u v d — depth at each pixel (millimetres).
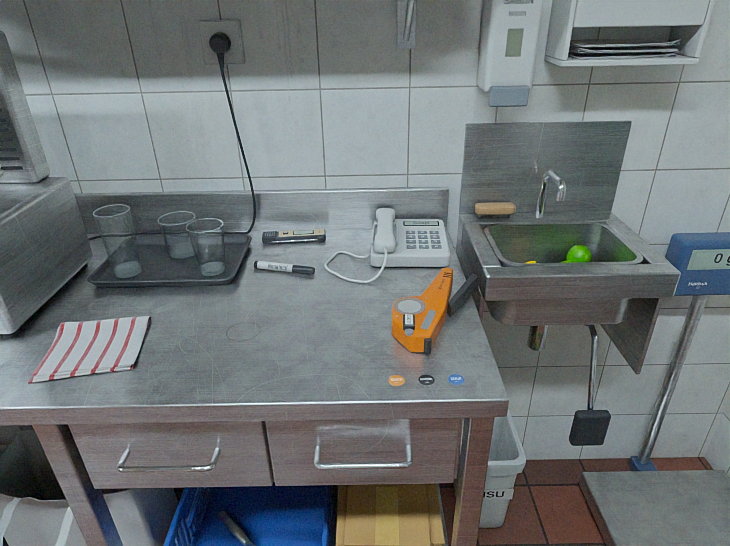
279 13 1052
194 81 1115
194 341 857
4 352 840
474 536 905
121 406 724
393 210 1202
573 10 949
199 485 842
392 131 1170
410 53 1090
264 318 915
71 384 766
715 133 1176
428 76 1113
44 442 786
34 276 913
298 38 1075
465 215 1248
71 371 784
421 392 737
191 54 1089
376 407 727
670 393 1460
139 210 1237
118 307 957
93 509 868
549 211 1255
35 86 1118
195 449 801
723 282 1260
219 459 812
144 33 1068
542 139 1169
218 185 1230
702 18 957
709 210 1268
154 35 1070
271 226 1260
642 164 1211
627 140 1171
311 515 1335
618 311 1068
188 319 917
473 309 929
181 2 1041
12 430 1621
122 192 1233
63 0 1038
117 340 854
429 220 1219
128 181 1225
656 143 1186
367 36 1073
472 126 1153
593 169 1204
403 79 1115
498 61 1006
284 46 1082
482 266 1016
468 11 1052
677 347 1397
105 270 1074
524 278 981
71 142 1178
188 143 1181
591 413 1172
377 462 770
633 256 1058
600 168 1202
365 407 726
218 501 1377
